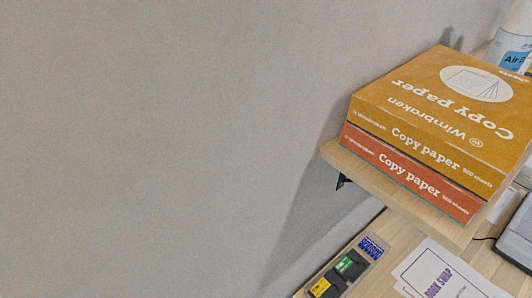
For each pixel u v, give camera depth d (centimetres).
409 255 95.2
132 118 26.0
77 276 30.8
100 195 27.8
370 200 92.8
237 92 32.5
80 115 22.9
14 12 17.6
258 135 38.8
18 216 23.7
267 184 46.8
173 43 25.0
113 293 36.0
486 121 40.8
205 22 25.9
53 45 19.4
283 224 58.7
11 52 18.4
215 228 43.4
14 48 18.3
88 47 20.9
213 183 37.8
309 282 88.0
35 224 24.9
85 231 28.7
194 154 33.0
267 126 39.1
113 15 20.9
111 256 32.7
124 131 26.1
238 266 54.9
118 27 21.5
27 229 24.7
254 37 30.2
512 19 52.2
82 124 23.4
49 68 19.9
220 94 31.0
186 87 27.9
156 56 24.6
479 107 43.3
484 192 36.4
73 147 23.8
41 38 18.8
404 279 89.4
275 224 56.3
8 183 22.0
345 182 69.9
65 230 27.1
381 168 46.8
